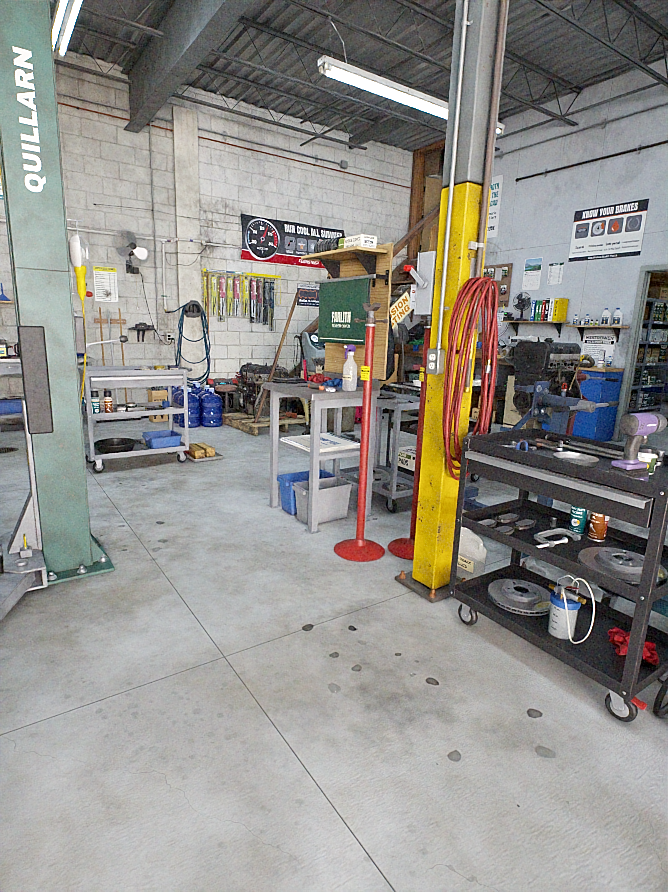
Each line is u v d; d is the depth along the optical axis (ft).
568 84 20.402
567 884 3.993
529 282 23.677
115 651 6.631
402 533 10.796
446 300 7.441
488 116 6.883
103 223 20.939
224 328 24.738
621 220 20.077
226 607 7.749
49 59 7.092
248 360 25.787
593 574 5.613
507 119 23.792
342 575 8.873
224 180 23.299
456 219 7.143
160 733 5.331
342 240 10.435
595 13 16.013
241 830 4.336
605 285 20.850
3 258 19.318
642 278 19.624
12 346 19.442
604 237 20.677
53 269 7.627
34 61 7.005
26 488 12.867
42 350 7.663
